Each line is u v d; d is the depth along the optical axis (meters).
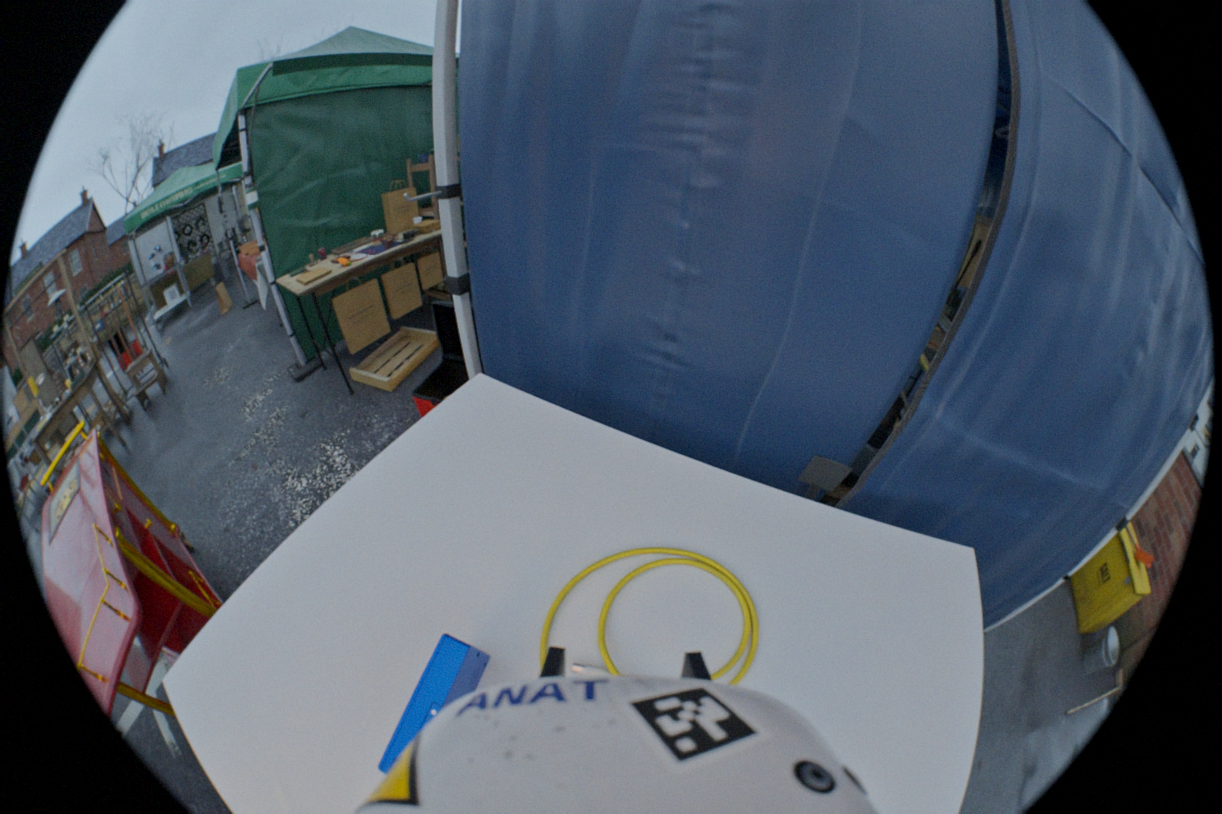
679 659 0.267
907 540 0.351
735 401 0.555
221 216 4.634
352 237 2.015
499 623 0.290
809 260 0.389
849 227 0.339
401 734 0.133
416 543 0.350
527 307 0.669
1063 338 0.183
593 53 0.352
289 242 1.564
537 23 0.346
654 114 0.377
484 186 0.558
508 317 0.710
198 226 3.970
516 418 0.542
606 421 0.744
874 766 0.113
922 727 0.126
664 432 0.675
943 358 0.338
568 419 0.548
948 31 0.117
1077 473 0.194
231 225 5.042
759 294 0.447
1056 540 0.241
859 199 0.315
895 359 0.387
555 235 0.553
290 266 1.633
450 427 0.514
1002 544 0.353
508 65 0.405
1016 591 0.354
